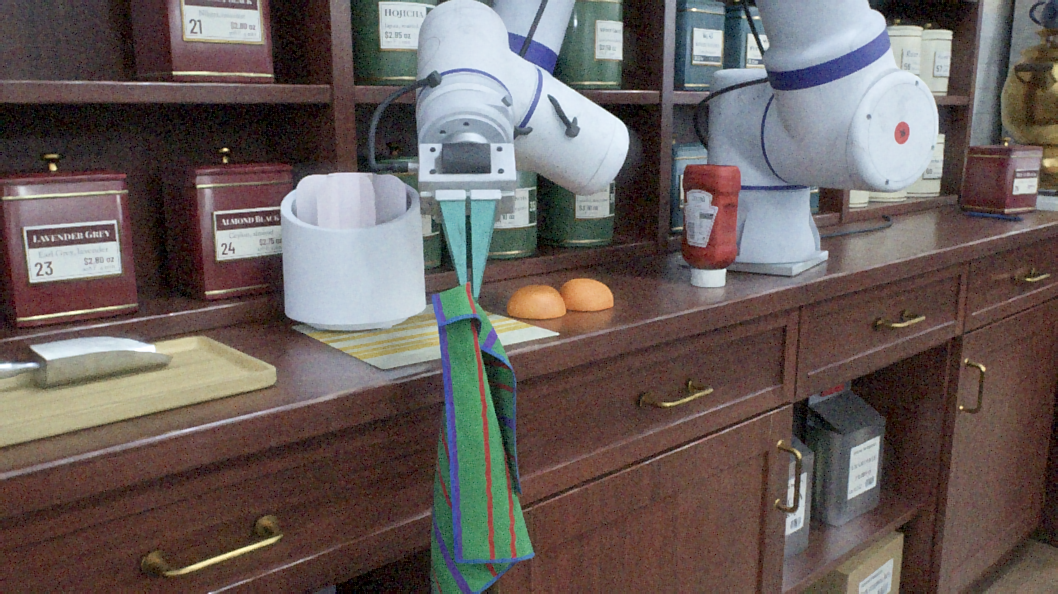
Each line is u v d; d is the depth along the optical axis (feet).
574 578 3.534
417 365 2.805
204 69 3.190
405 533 2.900
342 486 2.731
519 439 3.211
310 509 2.667
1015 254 6.114
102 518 2.240
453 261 2.536
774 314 4.185
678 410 3.827
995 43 8.943
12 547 2.109
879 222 6.288
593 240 4.641
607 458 3.527
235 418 2.339
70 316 3.017
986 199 6.817
